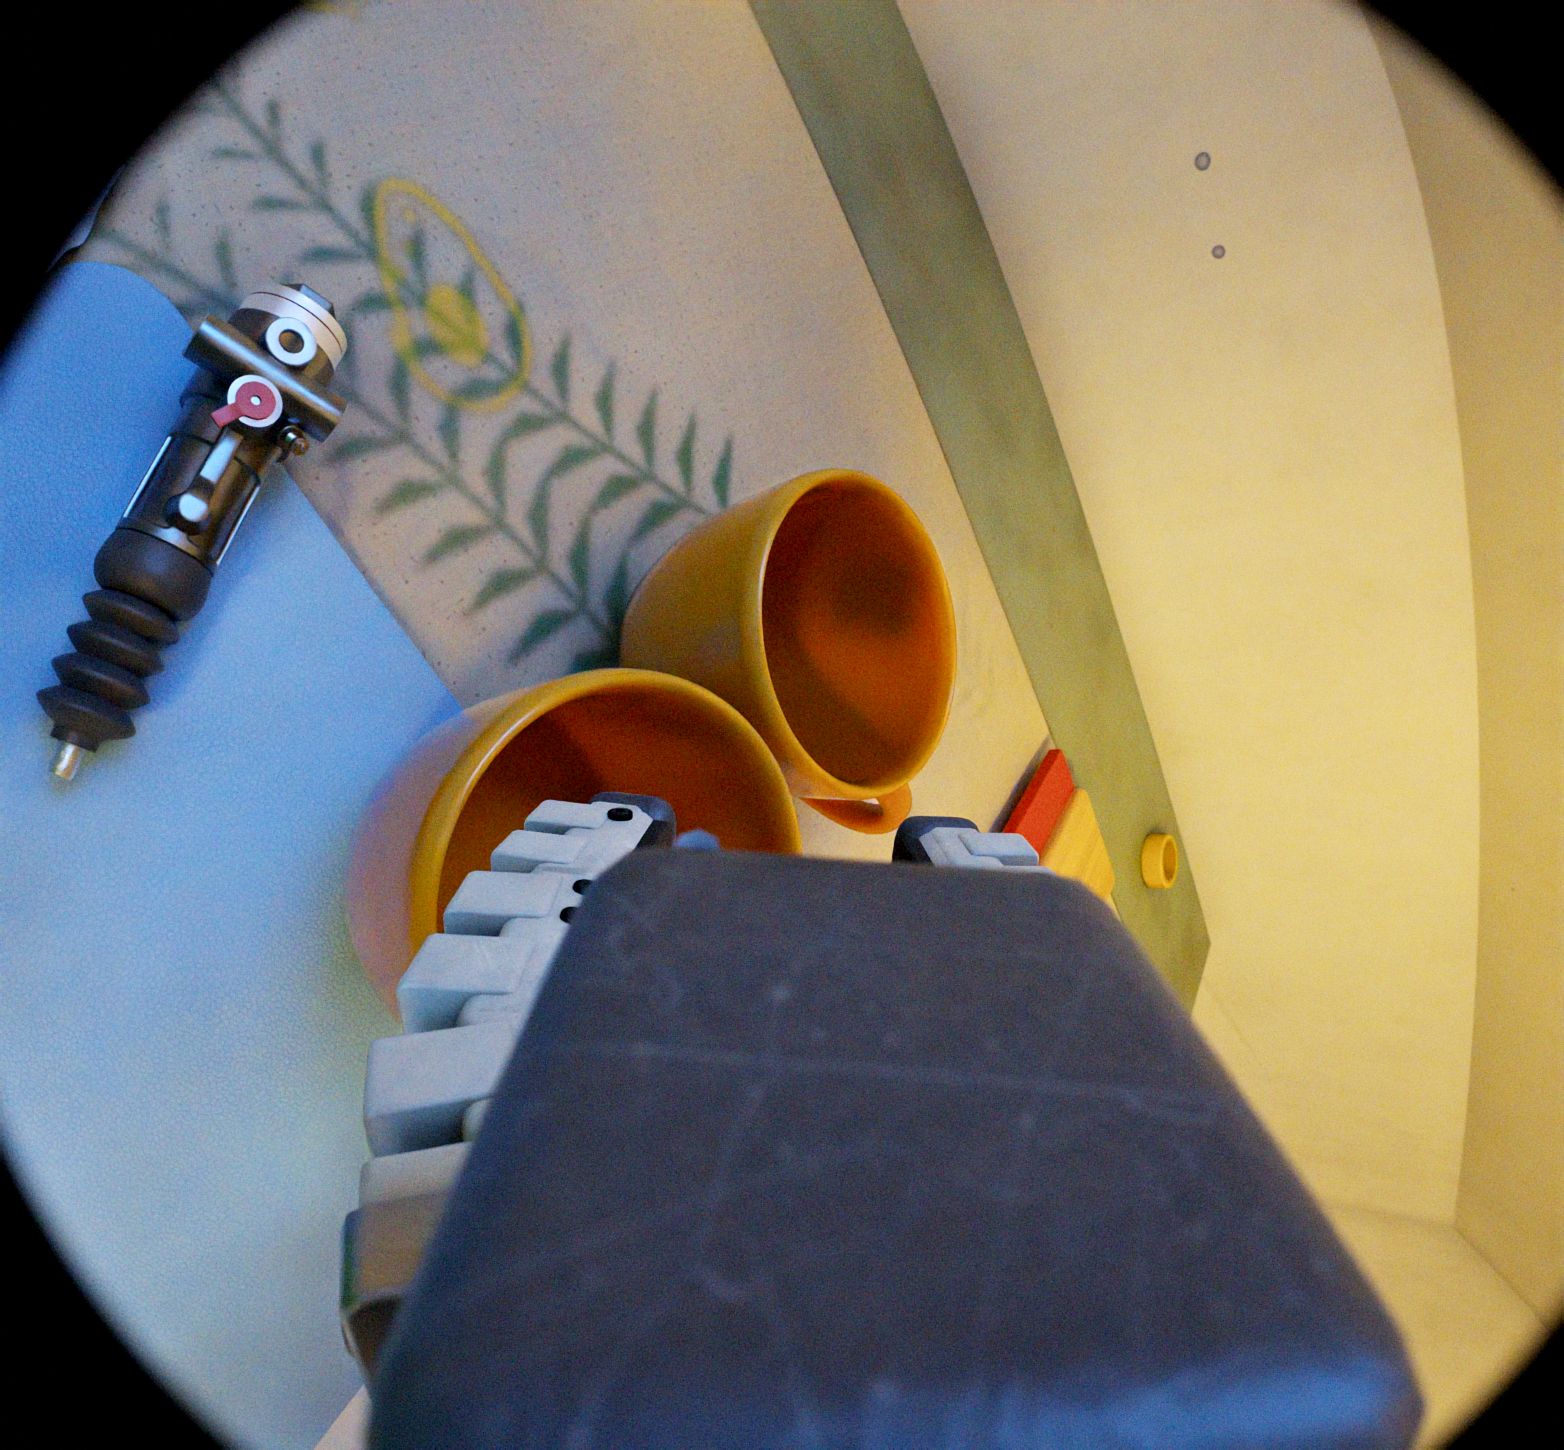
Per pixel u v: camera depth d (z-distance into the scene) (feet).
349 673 0.608
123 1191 0.466
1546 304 1.051
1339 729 1.871
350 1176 0.589
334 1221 0.576
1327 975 2.408
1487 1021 2.144
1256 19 1.094
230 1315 0.508
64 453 0.455
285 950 0.565
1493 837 1.796
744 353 0.962
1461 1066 2.351
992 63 1.339
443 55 0.659
